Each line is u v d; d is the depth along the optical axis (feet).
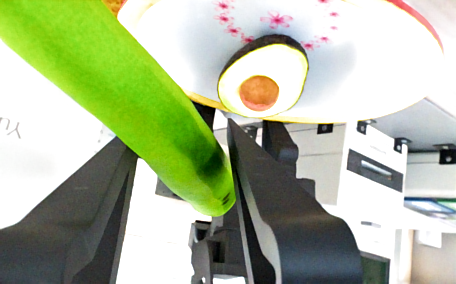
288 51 1.021
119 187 0.456
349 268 0.329
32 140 1.251
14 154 1.217
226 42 1.191
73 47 0.340
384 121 1.596
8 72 1.220
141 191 2.329
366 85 1.103
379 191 1.662
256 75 1.106
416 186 1.812
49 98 1.290
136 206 2.304
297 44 1.023
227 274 1.149
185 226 2.493
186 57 1.168
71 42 0.338
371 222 1.695
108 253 0.455
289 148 1.337
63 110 1.315
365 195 1.604
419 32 0.747
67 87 0.366
